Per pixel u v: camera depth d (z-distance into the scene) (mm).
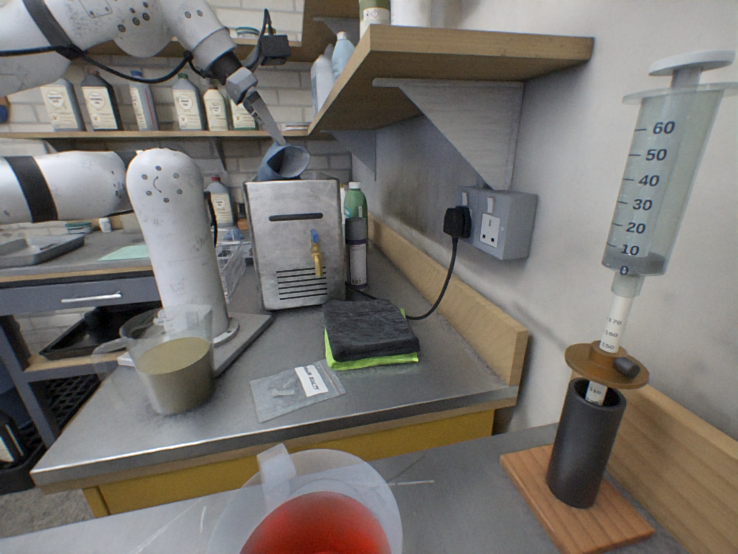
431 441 473
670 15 257
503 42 304
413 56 302
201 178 500
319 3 940
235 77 534
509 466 310
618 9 296
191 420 414
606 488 288
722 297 242
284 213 616
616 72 303
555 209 390
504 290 505
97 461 362
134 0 429
